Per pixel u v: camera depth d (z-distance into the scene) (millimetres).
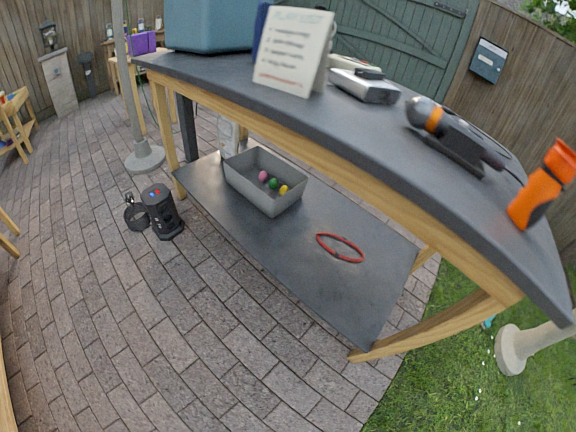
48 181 1000
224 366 601
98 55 1844
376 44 1941
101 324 583
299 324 740
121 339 573
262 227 776
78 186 1020
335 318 580
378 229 844
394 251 776
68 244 763
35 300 521
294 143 319
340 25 2036
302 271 677
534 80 923
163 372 540
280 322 738
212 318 709
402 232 1126
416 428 455
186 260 852
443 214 174
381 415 509
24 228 720
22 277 552
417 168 203
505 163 200
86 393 387
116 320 614
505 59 998
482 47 1098
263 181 917
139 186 1096
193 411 473
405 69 1901
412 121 266
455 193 185
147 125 1590
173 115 1578
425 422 466
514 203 173
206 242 926
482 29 1055
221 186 892
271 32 270
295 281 650
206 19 392
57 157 1184
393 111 332
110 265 755
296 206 870
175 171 921
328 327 742
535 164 1261
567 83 669
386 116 302
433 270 969
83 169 1129
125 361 525
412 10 1438
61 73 1391
